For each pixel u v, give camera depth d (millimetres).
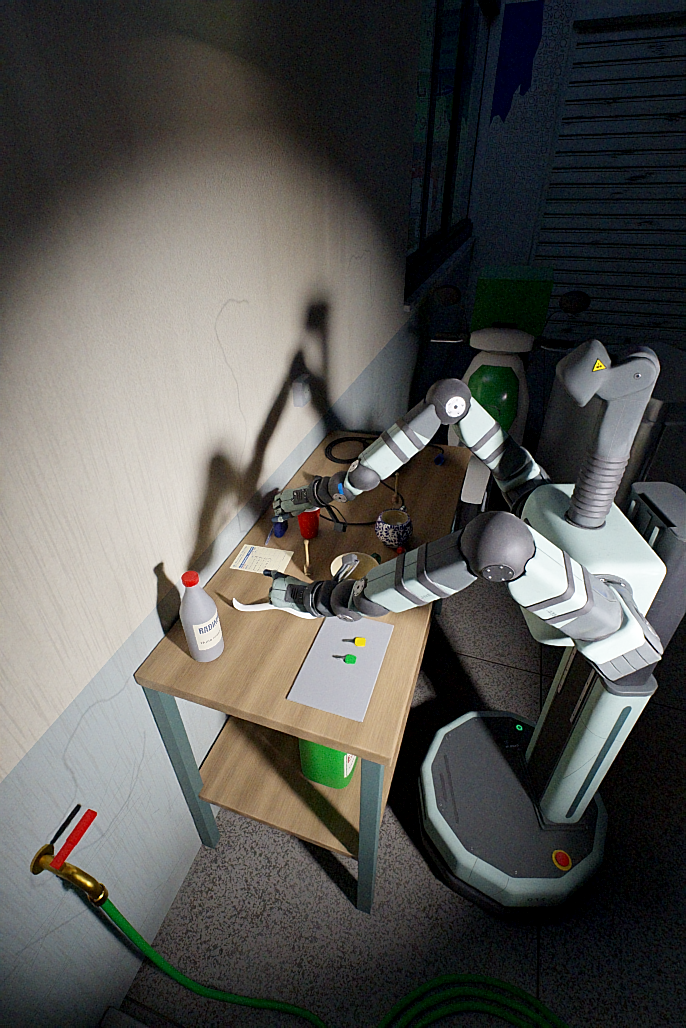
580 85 4716
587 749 1150
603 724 1088
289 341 1513
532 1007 1247
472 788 1449
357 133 1738
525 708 1930
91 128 732
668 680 2023
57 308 732
